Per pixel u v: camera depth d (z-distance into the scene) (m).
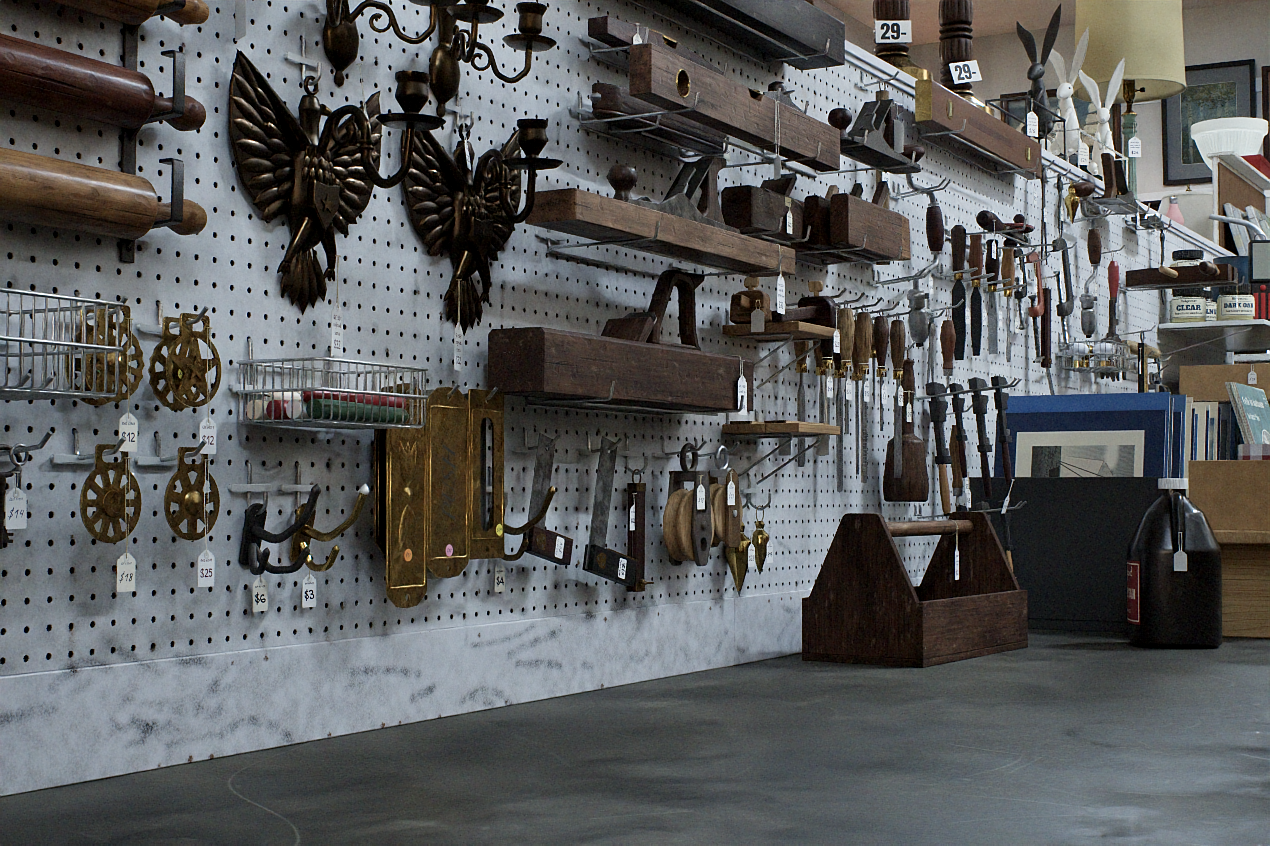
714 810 1.492
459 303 2.110
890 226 3.005
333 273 1.931
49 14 1.614
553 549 2.244
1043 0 10.946
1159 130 11.199
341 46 1.944
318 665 1.910
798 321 2.671
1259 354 5.980
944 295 3.594
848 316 2.951
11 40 1.517
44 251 1.604
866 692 2.383
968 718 2.109
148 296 1.712
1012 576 3.097
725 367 2.522
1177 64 4.979
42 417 1.598
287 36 1.893
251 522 1.811
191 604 1.754
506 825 1.422
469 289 2.157
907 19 3.524
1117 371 4.307
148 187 1.638
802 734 1.965
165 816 1.458
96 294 1.662
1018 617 3.055
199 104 1.718
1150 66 4.937
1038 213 4.142
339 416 1.775
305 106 1.889
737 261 2.482
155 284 1.721
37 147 1.600
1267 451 3.792
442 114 2.121
